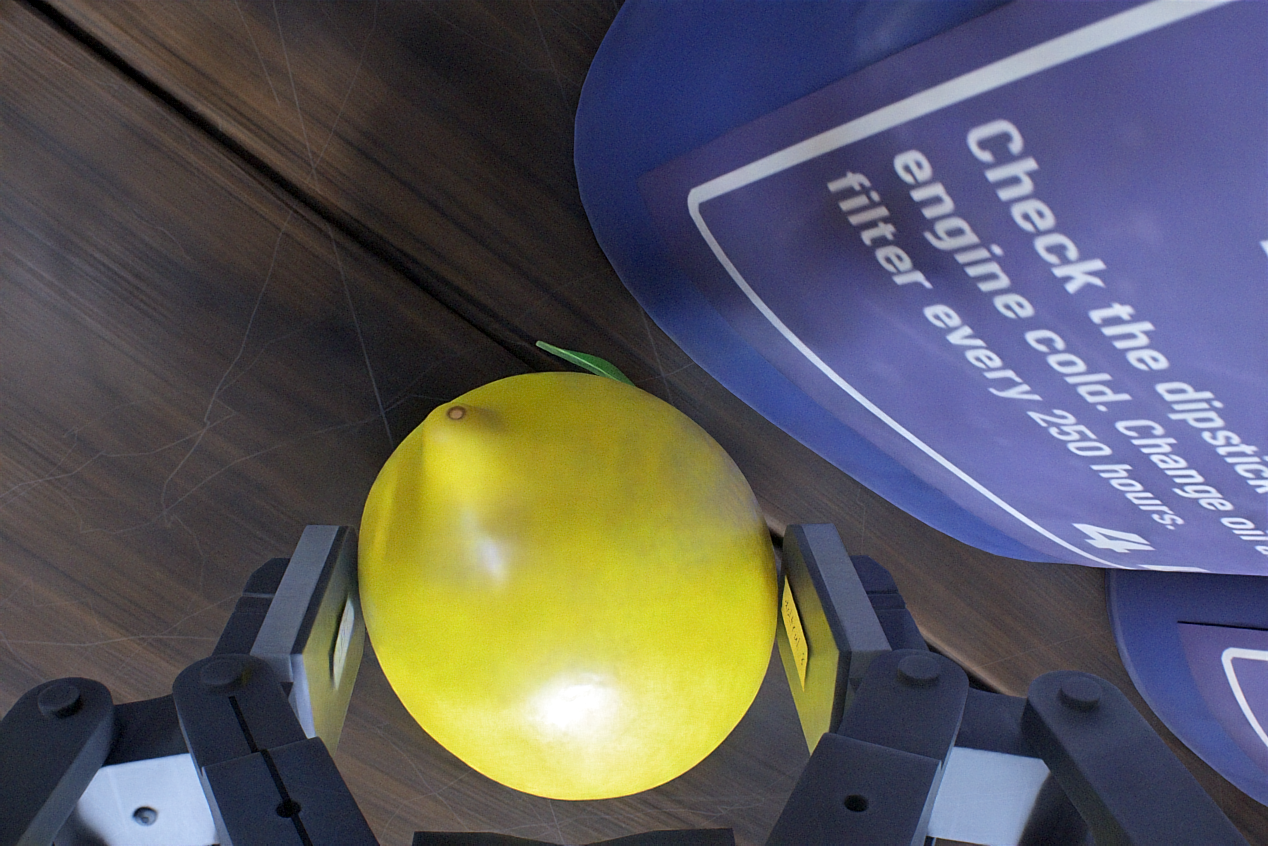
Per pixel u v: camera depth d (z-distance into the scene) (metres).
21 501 0.163
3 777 0.101
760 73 0.154
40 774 0.102
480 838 0.102
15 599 0.161
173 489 0.175
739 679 0.156
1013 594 0.266
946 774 0.122
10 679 0.160
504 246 0.206
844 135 0.144
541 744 0.143
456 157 0.203
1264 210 0.106
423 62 0.200
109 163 0.172
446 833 0.102
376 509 0.150
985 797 0.122
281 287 0.186
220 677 0.118
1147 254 0.122
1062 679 0.124
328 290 0.190
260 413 0.183
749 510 0.158
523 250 0.208
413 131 0.199
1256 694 0.245
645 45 0.186
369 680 0.189
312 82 0.190
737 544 0.151
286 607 0.138
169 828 0.117
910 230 0.146
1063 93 0.114
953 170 0.133
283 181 0.191
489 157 0.206
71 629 0.165
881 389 0.187
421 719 0.153
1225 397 0.137
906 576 0.249
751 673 0.159
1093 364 0.147
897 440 0.203
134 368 0.173
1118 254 0.125
